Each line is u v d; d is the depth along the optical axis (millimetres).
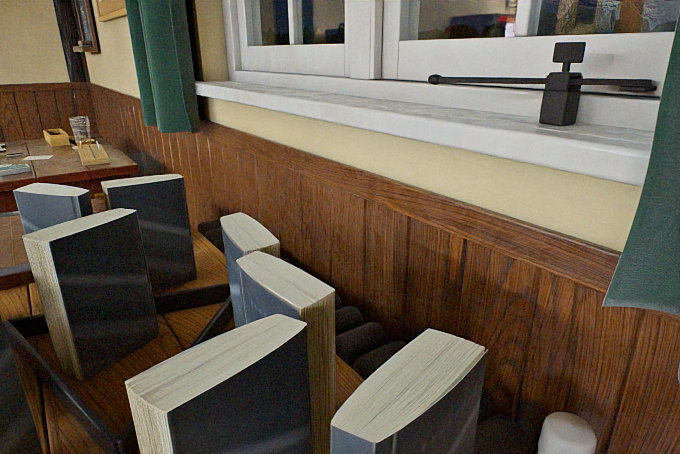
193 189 1524
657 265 352
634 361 437
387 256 723
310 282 378
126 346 563
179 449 255
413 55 706
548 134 427
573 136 416
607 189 423
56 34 2772
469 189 557
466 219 558
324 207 849
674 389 413
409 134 565
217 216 1376
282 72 1050
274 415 307
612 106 469
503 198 519
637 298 368
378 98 761
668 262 349
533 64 550
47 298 496
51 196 615
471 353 288
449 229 585
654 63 448
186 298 664
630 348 441
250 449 297
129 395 265
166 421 246
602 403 474
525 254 499
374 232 738
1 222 948
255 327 317
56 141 1887
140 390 258
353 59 796
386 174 680
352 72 806
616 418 465
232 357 286
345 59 846
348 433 229
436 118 532
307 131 840
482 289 575
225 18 1191
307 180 880
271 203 1039
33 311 668
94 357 531
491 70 599
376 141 683
